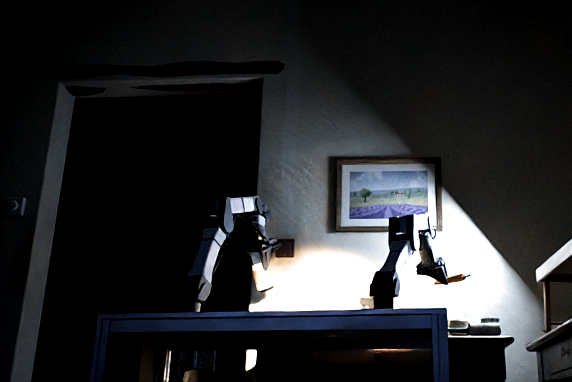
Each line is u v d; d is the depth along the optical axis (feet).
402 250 6.369
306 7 9.659
